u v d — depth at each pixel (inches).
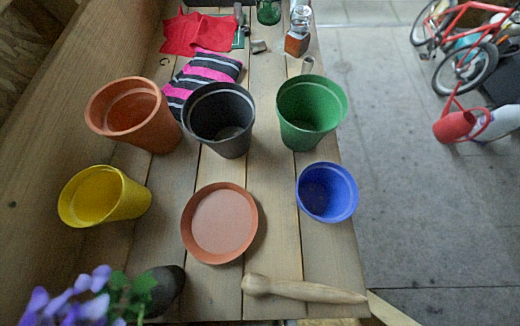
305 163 14.50
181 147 15.08
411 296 38.56
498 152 51.47
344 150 51.85
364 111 57.06
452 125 48.48
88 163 12.71
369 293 35.92
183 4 22.84
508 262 40.94
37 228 9.82
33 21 12.38
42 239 10.03
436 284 39.37
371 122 55.48
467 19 71.69
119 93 12.48
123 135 10.38
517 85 49.79
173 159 14.67
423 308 37.76
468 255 41.50
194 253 11.36
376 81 61.85
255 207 12.34
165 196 13.51
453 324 36.74
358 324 30.74
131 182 11.42
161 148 13.78
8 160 8.76
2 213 8.53
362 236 43.12
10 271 8.76
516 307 37.78
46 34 13.11
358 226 43.98
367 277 39.91
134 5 17.52
